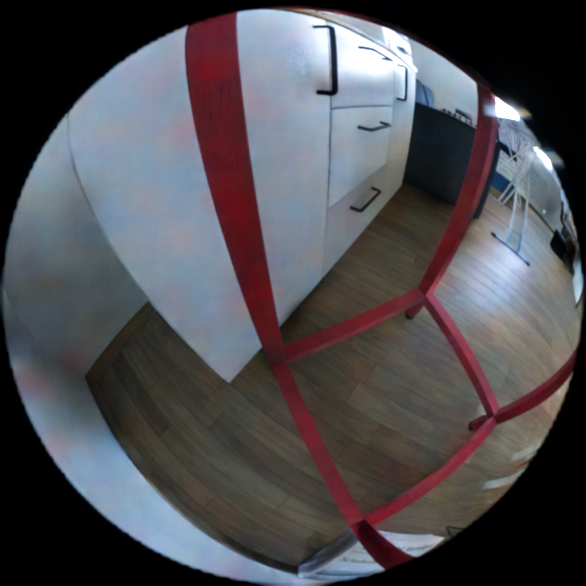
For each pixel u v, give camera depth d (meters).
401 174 0.943
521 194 1.408
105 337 0.559
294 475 0.431
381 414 0.510
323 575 0.122
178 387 0.568
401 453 0.437
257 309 0.299
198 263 0.277
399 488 0.373
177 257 0.244
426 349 0.602
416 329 0.643
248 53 0.130
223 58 0.073
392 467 0.417
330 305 0.709
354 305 0.705
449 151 0.776
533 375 0.447
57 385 0.288
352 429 0.495
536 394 0.189
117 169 0.128
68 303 0.394
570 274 0.747
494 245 0.876
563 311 0.557
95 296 0.481
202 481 0.409
